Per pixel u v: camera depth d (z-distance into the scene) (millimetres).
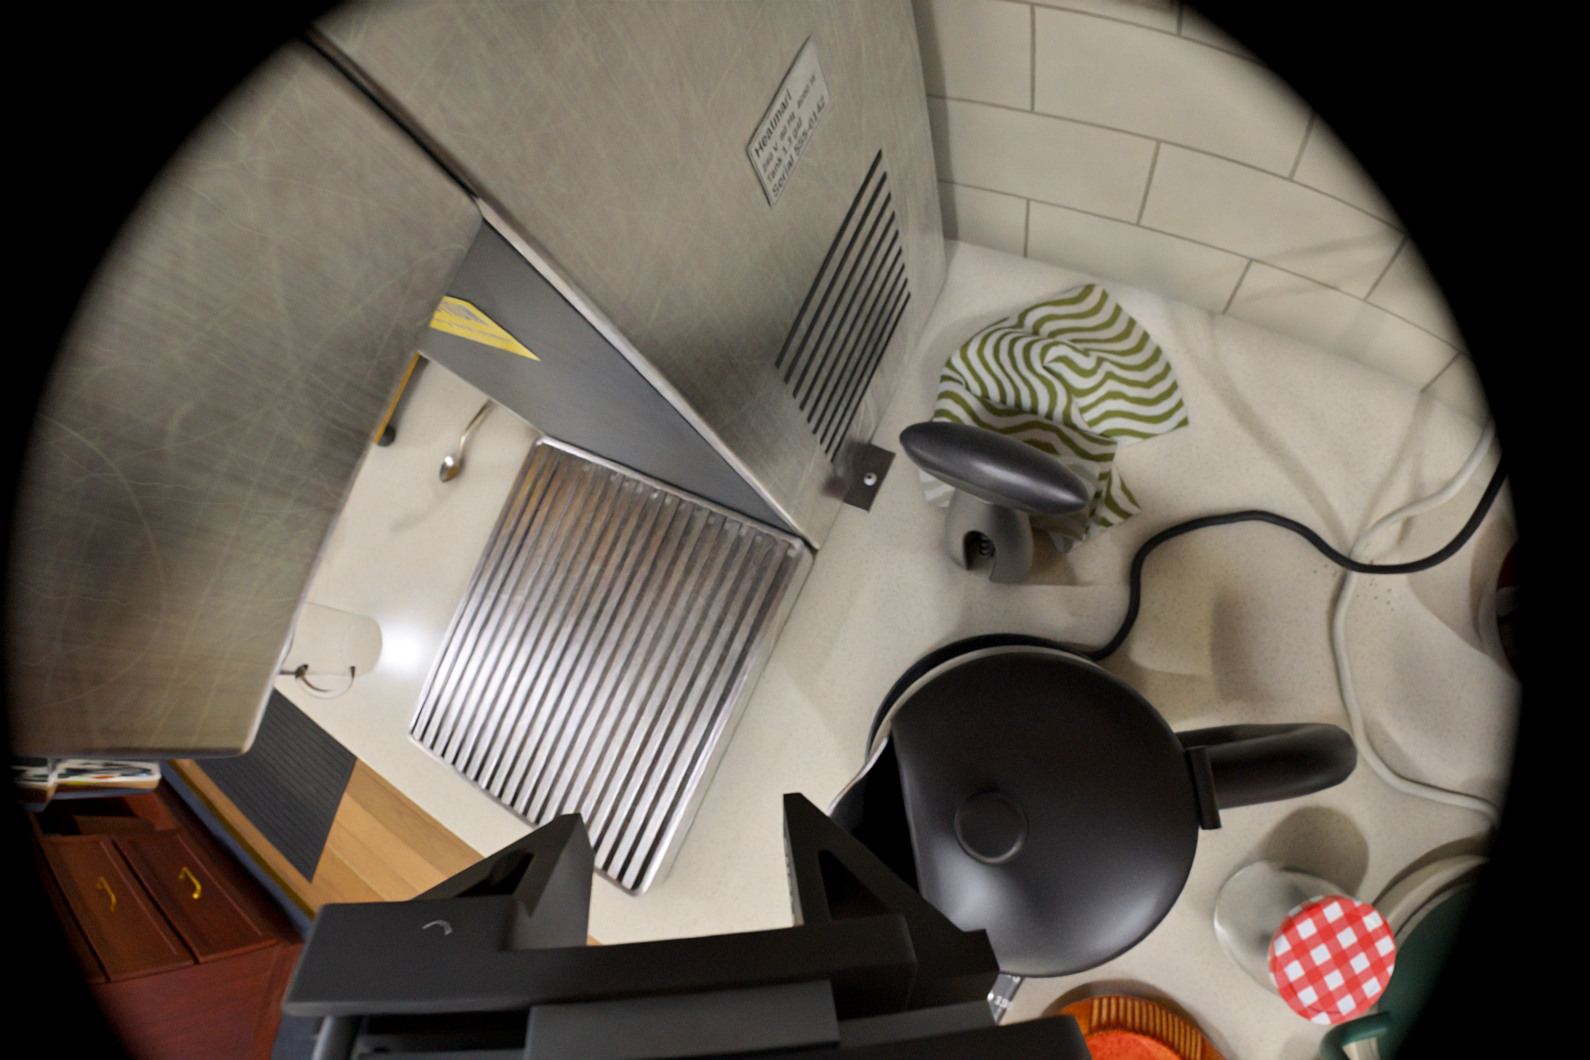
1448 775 353
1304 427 407
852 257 345
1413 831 357
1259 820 390
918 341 501
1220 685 408
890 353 458
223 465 129
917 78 319
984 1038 77
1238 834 393
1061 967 218
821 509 467
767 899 484
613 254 202
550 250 180
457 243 155
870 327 407
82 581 111
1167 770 214
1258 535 410
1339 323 376
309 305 131
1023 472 277
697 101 201
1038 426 432
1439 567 369
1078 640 439
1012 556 389
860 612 489
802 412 373
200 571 133
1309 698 389
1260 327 423
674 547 505
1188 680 414
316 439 146
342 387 146
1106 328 456
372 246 137
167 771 2125
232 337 120
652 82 182
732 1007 84
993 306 486
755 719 504
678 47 183
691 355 260
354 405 151
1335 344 395
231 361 122
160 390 112
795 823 136
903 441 305
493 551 560
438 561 624
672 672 493
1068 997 412
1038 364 409
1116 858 213
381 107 126
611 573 520
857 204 323
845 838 133
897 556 485
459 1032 88
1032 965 220
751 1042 80
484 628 589
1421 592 372
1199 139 310
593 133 173
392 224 138
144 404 110
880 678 478
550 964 86
